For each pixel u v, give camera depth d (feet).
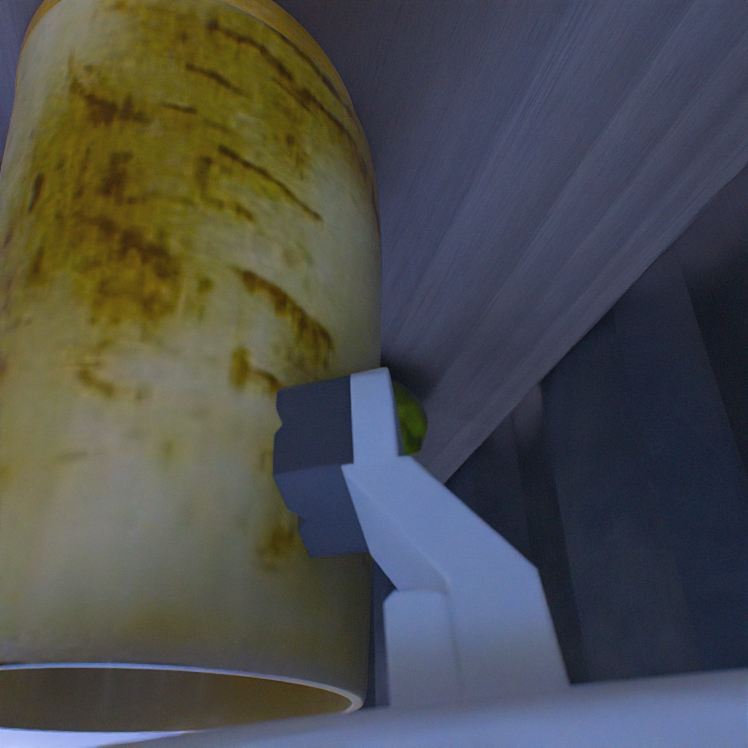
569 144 0.516
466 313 0.690
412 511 0.202
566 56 0.457
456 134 0.506
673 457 0.612
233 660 0.251
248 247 0.332
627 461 0.647
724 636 0.533
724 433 0.607
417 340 0.730
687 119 0.501
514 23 0.438
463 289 0.658
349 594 0.313
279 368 0.315
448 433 0.918
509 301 0.674
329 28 0.439
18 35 0.445
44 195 0.330
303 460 0.230
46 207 0.325
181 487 0.266
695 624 0.543
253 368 0.306
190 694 0.436
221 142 0.353
